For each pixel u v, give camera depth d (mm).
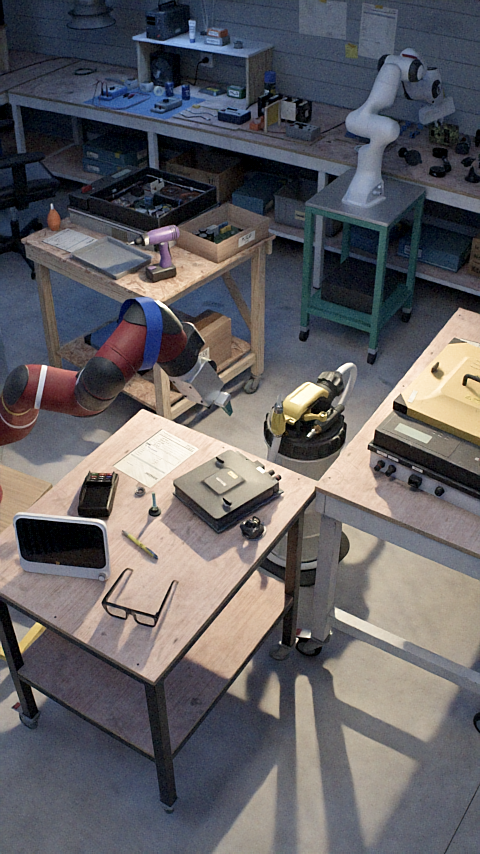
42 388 2024
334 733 2712
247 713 2776
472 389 2448
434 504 2347
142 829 2460
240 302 3921
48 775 2596
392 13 4422
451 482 2298
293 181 5022
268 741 2694
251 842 2427
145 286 3286
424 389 2479
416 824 2458
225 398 1877
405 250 4626
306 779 2587
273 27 4855
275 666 2919
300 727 2732
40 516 2095
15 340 4459
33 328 4544
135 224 3485
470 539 2244
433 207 4943
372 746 2672
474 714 2750
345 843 2419
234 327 4529
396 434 2363
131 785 2574
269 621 2622
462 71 4396
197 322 3755
